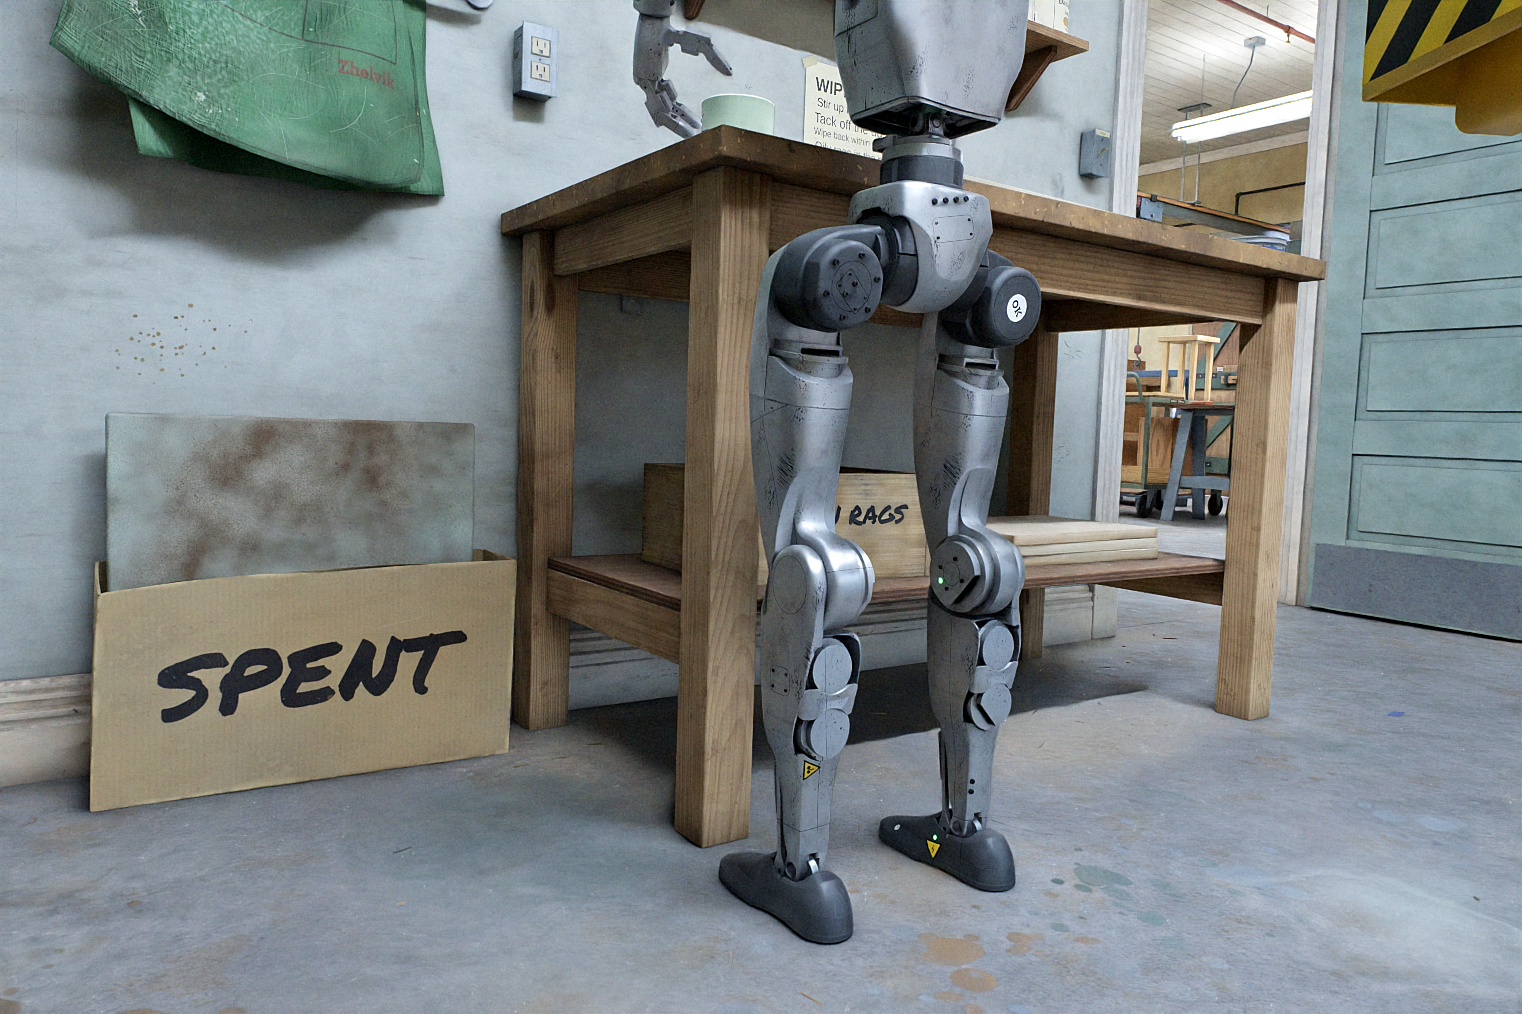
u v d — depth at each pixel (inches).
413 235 65.69
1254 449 75.88
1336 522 126.21
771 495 42.90
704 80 76.58
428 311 66.57
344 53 58.40
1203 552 191.46
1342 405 125.49
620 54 72.68
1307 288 130.64
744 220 48.68
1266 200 367.10
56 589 56.49
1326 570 127.21
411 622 59.52
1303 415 130.78
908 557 64.03
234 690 54.87
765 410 42.72
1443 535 116.65
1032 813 56.32
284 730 56.32
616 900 44.39
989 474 48.00
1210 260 68.69
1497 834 55.63
